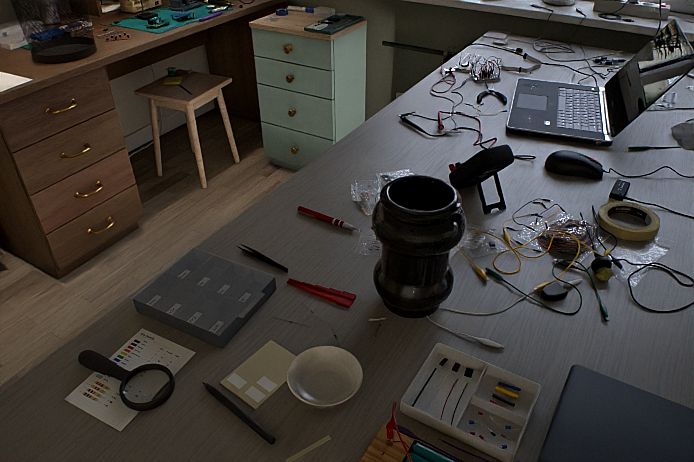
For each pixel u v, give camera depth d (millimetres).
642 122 1406
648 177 1175
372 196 1119
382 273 817
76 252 2024
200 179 2569
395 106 1496
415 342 794
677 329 808
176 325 811
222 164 2784
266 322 829
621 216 1053
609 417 618
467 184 1144
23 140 1714
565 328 813
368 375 746
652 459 575
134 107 2863
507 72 1712
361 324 824
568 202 1095
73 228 1981
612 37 2034
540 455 585
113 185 2079
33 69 1758
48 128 1775
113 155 2036
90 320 1881
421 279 780
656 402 634
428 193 819
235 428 679
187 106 2381
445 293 804
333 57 2222
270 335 808
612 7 1956
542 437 664
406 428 669
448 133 1356
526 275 913
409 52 2514
